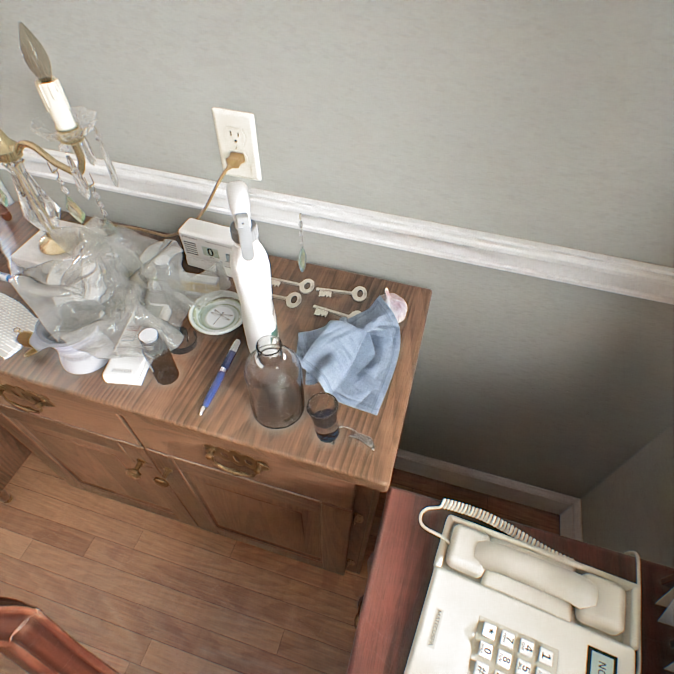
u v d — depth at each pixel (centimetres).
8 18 68.7
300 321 76.5
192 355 71.6
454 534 55.8
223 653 112.6
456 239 72.8
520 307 82.2
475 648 48.8
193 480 93.4
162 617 117.1
